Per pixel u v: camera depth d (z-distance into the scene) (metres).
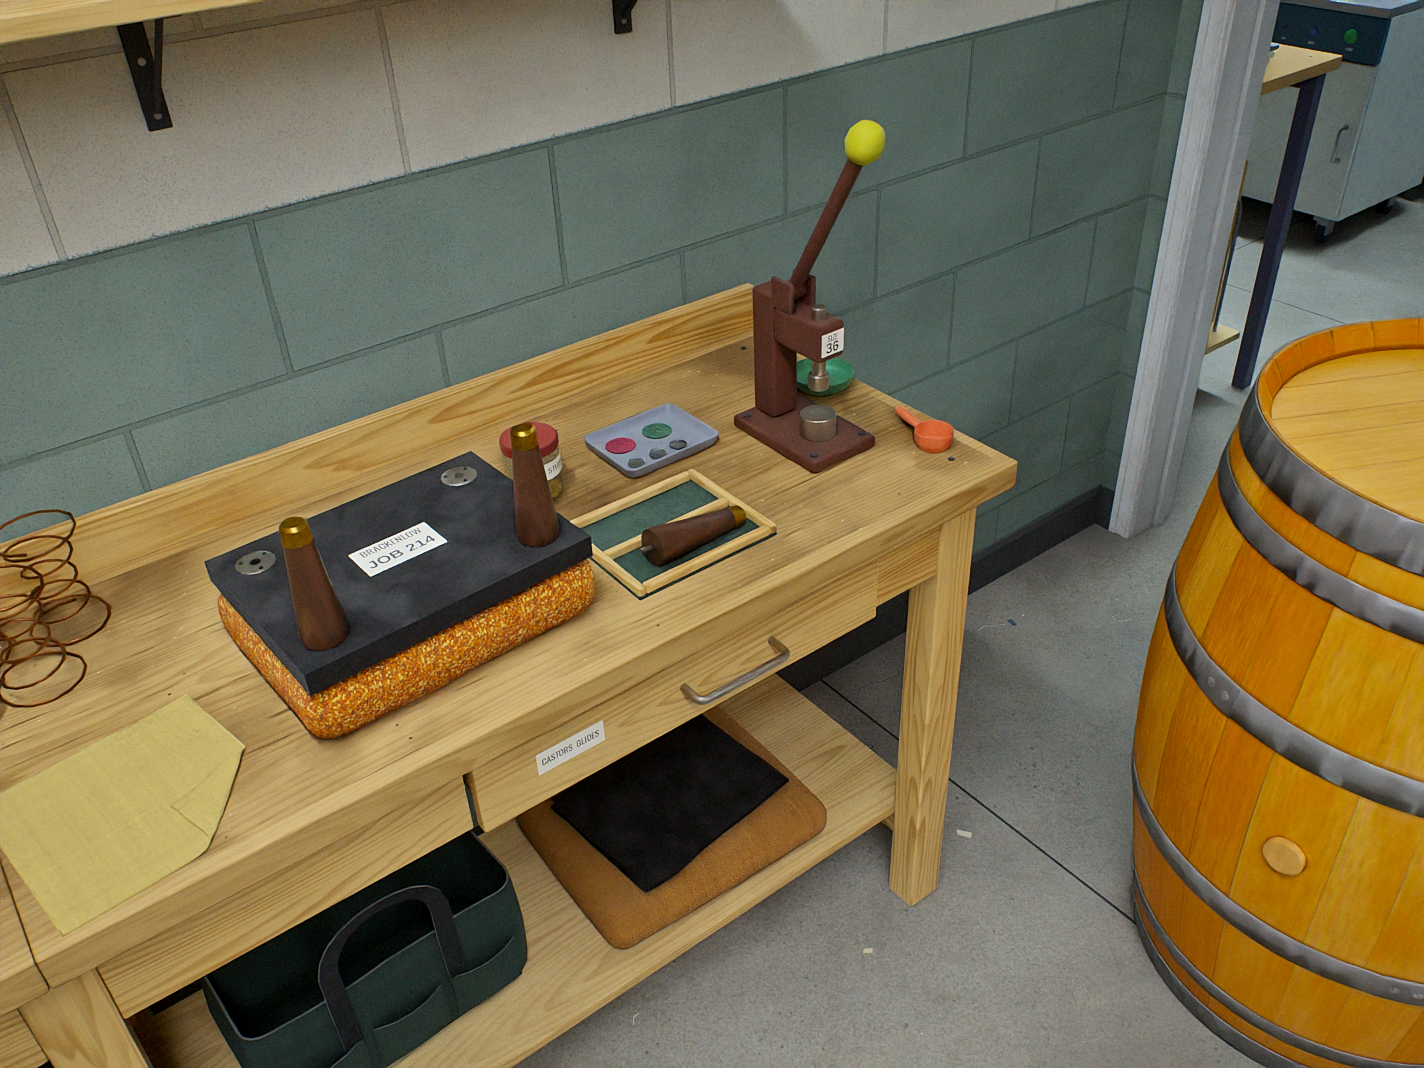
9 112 1.212
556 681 1.249
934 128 2.023
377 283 1.535
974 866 2.102
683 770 1.921
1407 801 1.369
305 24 1.346
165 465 1.471
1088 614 2.652
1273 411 1.537
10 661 1.234
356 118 1.427
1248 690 1.480
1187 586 1.608
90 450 1.408
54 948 1.002
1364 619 1.332
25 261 1.280
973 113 2.064
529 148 1.582
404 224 1.522
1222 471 1.559
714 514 1.427
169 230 1.354
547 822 1.872
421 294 1.579
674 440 1.626
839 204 1.395
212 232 1.384
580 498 1.533
